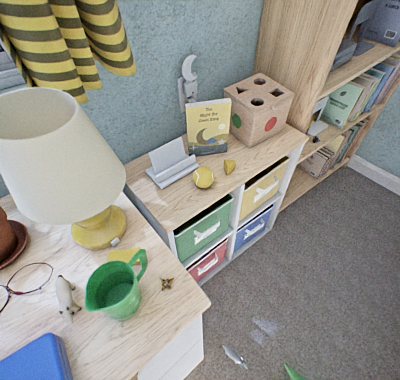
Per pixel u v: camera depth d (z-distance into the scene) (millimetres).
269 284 1287
